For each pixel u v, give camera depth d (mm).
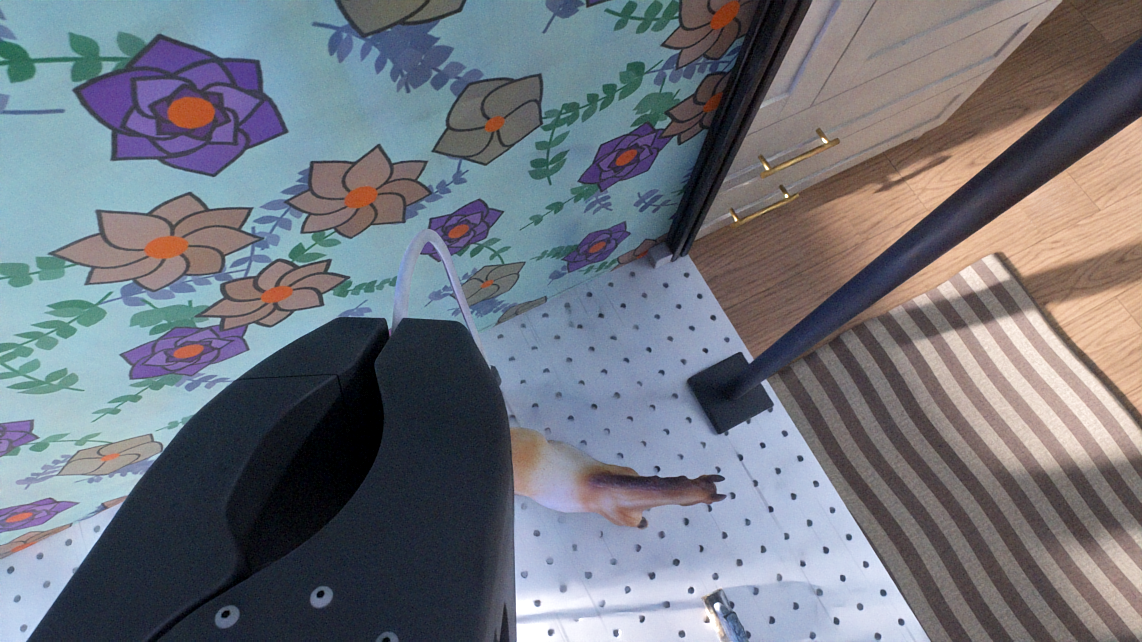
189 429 117
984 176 234
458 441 117
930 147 1602
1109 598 1267
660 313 628
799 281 1484
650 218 562
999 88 1661
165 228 287
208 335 385
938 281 1487
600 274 635
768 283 1481
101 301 311
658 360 613
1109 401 1392
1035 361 1420
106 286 303
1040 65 1685
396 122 297
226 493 105
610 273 641
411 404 126
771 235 1521
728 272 1489
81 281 292
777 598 547
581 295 634
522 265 520
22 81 200
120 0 192
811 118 1110
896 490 1331
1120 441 1364
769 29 350
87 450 445
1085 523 1313
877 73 1071
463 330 157
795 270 1492
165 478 108
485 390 131
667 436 590
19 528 511
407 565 96
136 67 213
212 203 287
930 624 1250
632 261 646
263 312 392
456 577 95
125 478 522
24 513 489
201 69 225
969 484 1336
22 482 442
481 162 359
